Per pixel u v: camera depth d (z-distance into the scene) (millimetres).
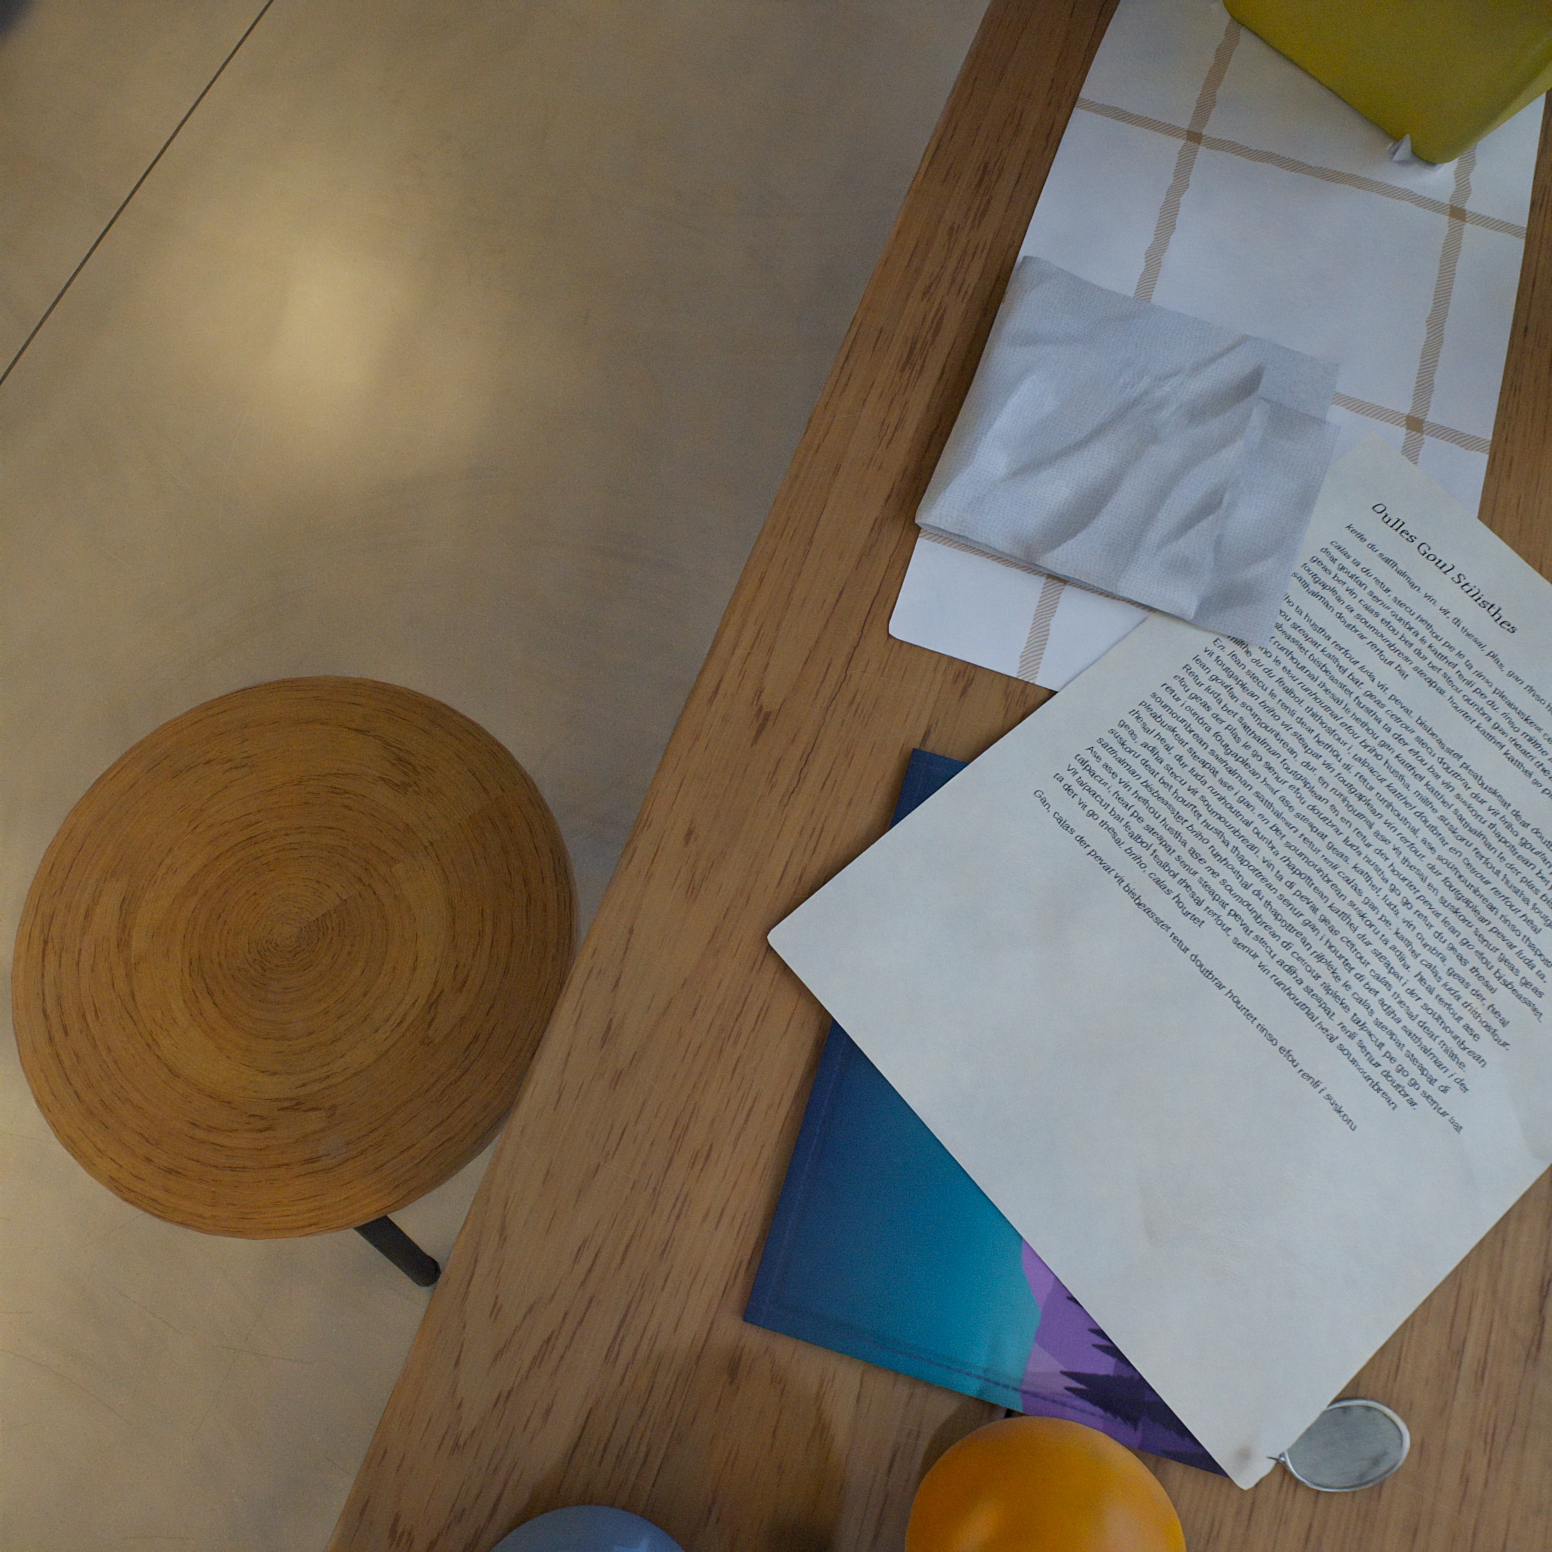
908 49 1550
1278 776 422
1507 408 473
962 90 531
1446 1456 353
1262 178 511
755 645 443
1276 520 454
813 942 404
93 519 1334
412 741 746
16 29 1592
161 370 1399
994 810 417
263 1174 663
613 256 1443
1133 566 442
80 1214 1093
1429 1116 384
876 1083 388
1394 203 506
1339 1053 389
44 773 1235
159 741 747
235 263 1449
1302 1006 394
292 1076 682
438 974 700
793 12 1575
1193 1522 349
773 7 1578
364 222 1467
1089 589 447
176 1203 657
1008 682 437
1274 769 423
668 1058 395
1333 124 521
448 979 699
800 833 419
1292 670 436
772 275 1430
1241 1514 349
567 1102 390
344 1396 1041
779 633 444
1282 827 414
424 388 1384
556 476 1343
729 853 417
